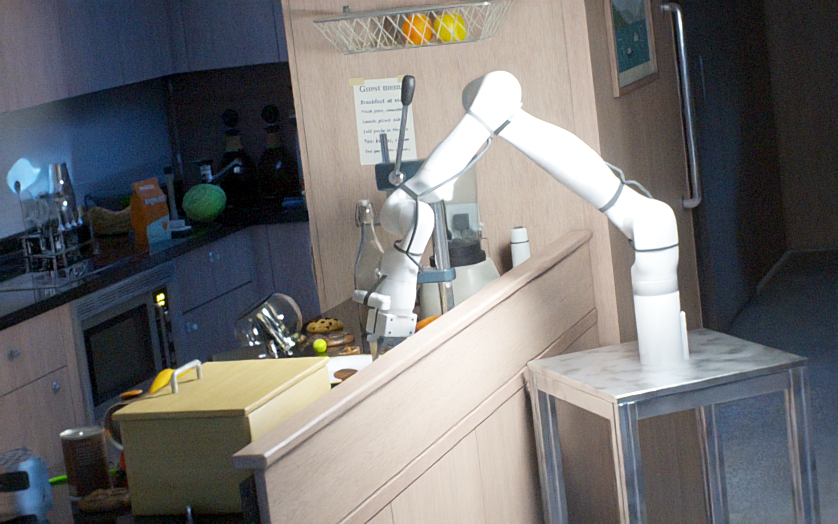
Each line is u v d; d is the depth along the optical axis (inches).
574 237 192.40
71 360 234.12
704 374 159.57
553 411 171.97
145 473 130.37
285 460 126.04
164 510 130.43
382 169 171.92
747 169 377.74
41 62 259.73
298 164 298.45
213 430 128.25
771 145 403.94
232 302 276.11
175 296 258.92
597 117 195.01
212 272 270.80
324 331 187.86
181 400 131.76
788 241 412.69
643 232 163.03
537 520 175.46
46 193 274.94
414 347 149.17
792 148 408.98
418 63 199.28
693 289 230.99
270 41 290.85
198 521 128.32
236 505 128.70
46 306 228.45
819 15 402.42
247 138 308.65
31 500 132.58
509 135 161.61
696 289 232.51
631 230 163.91
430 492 150.44
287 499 125.96
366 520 137.69
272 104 306.35
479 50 197.08
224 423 127.91
